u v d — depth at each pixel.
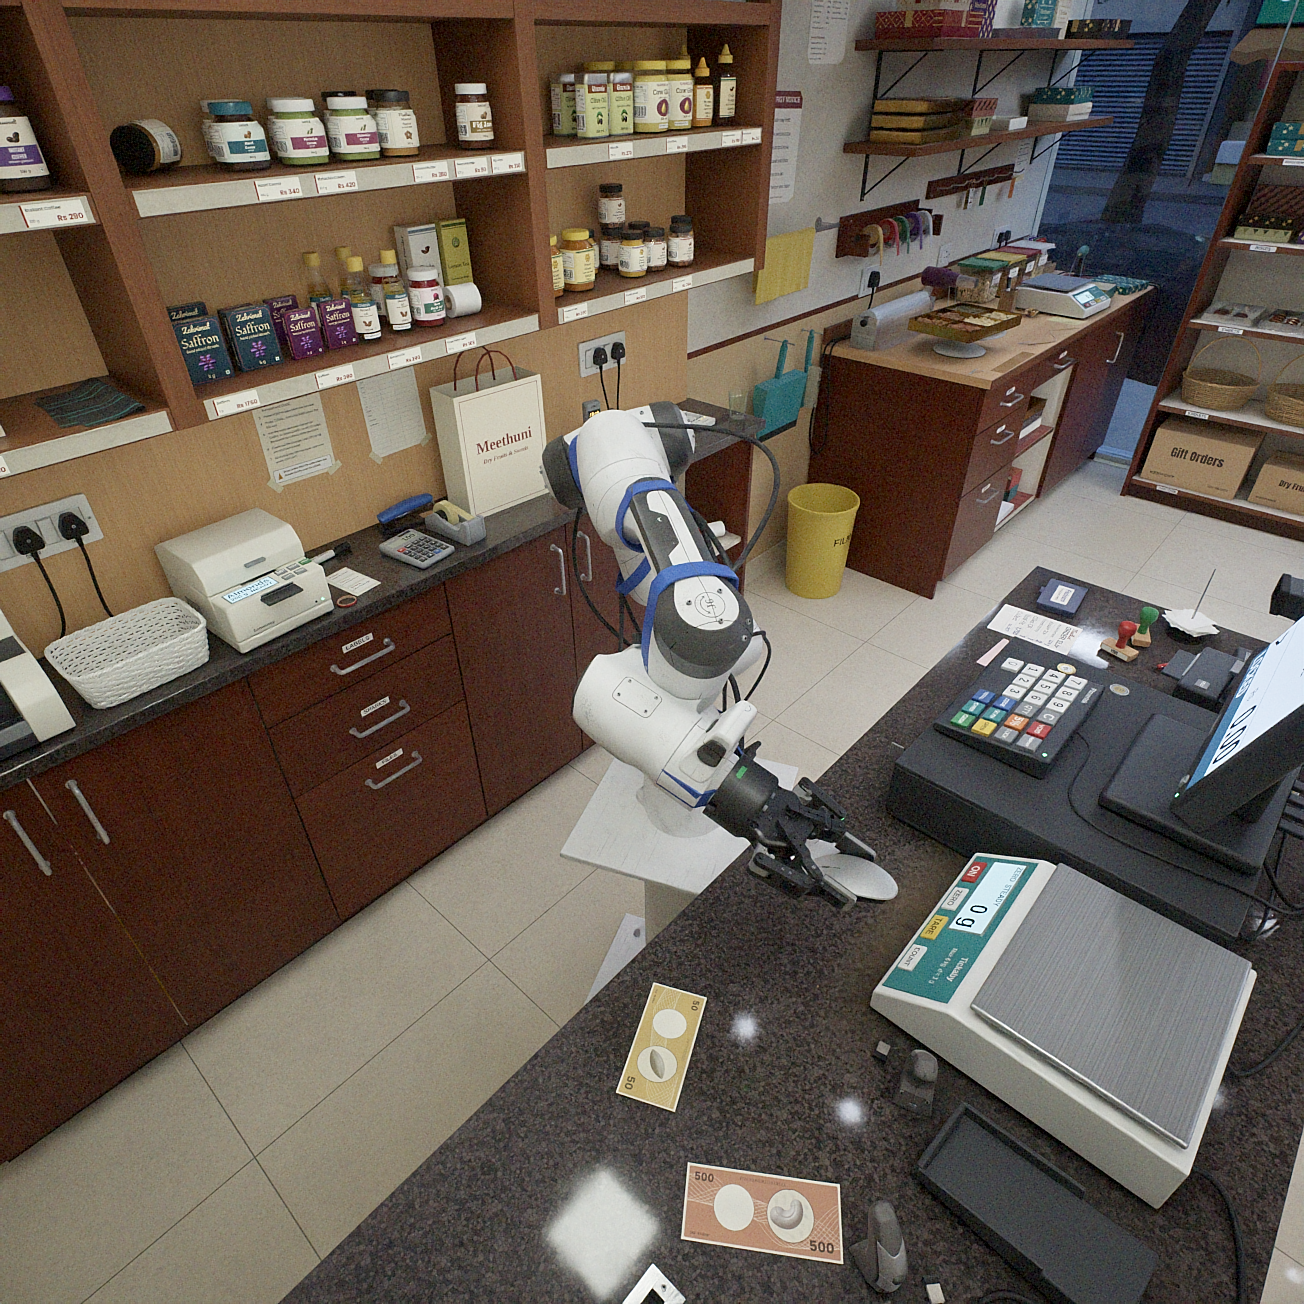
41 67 1.040
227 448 1.634
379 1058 1.816
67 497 1.455
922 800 1.127
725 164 2.160
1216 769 0.868
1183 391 3.803
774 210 2.620
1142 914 0.922
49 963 1.484
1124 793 1.038
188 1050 1.836
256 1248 1.527
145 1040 1.710
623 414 1.018
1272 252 3.281
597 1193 0.797
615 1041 0.920
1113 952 0.884
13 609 1.467
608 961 1.990
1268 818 1.002
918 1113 0.852
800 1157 0.821
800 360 3.077
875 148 2.687
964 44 2.572
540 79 1.822
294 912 1.880
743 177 2.142
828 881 0.783
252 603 1.499
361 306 1.528
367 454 1.870
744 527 2.730
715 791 0.811
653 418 1.097
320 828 1.838
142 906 1.580
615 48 1.934
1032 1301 0.719
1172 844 1.006
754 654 1.262
